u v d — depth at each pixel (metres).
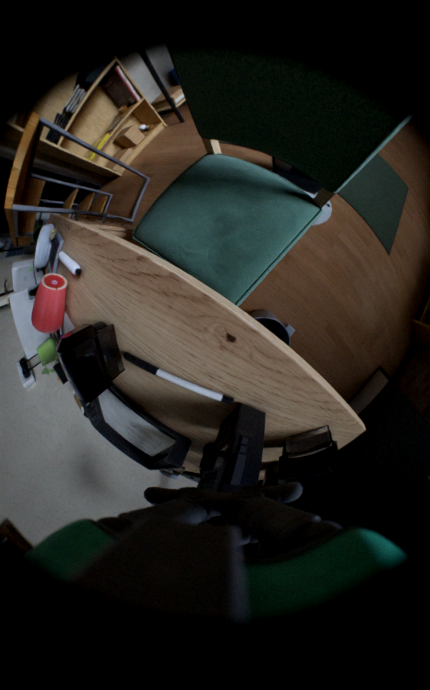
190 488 0.052
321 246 0.572
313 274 0.659
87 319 0.184
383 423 0.295
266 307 0.811
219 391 0.155
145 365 0.160
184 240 0.340
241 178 0.220
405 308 0.345
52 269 0.168
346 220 0.399
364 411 0.567
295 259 0.662
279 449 0.178
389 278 0.382
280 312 0.798
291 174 0.309
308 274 0.670
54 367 0.271
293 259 0.666
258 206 0.257
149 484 0.306
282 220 0.255
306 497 0.390
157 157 0.443
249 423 0.128
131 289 0.139
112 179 0.569
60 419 0.261
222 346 0.135
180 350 0.149
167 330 0.144
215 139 0.099
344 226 0.432
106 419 0.338
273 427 0.159
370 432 0.370
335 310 0.682
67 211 0.222
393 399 0.309
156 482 0.332
